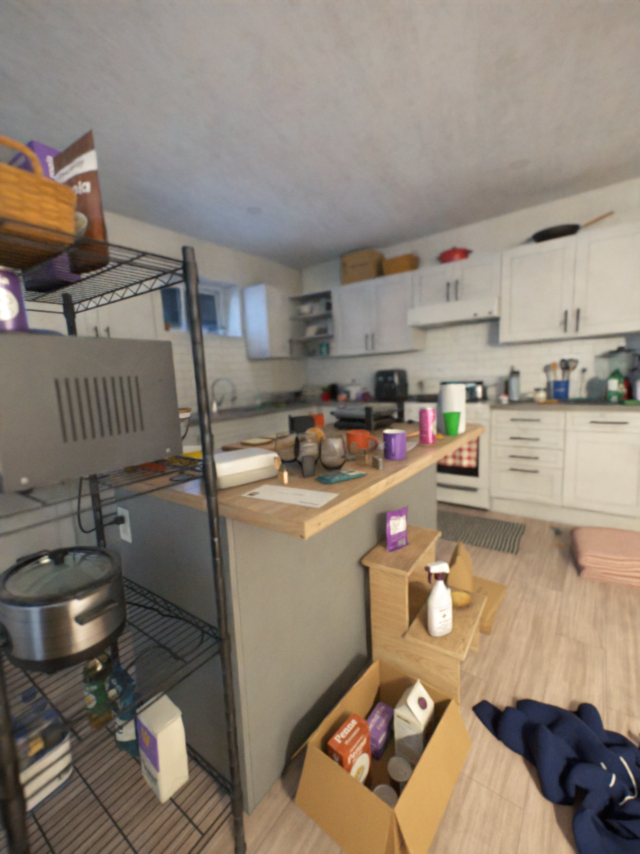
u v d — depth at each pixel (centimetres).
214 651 108.2
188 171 237.0
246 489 105.9
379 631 149.8
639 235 258.9
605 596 199.7
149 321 282.9
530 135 218.6
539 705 131.4
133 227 303.0
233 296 393.9
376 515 162.1
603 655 160.7
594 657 159.7
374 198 284.8
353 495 96.5
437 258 349.0
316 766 103.9
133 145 209.6
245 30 144.4
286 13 138.6
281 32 145.8
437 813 98.8
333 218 317.4
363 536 153.9
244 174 242.9
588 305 279.5
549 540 263.5
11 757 59.8
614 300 270.7
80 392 72.2
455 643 135.3
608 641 168.4
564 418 274.7
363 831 92.5
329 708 139.1
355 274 388.1
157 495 115.2
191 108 183.1
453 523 296.9
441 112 194.4
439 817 98.8
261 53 154.5
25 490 68.5
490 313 304.5
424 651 140.1
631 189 282.4
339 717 118.6
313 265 451.3
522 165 249.7
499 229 334.8
